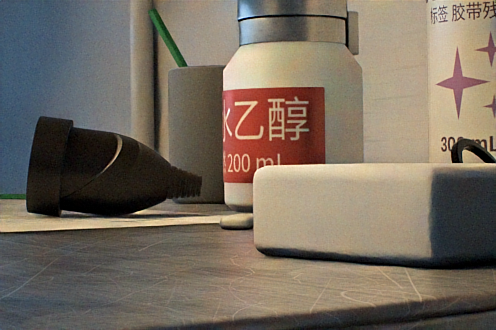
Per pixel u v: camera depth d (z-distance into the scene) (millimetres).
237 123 593
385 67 807
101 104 1160
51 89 1257
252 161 587
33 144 538
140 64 1055
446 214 302
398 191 309
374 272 299
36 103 1290
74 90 1210
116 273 304
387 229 312
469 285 266
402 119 794
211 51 991
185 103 698
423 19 774
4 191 1371
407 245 307
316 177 332
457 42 492
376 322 239
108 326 211
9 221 523
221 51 978
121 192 544
